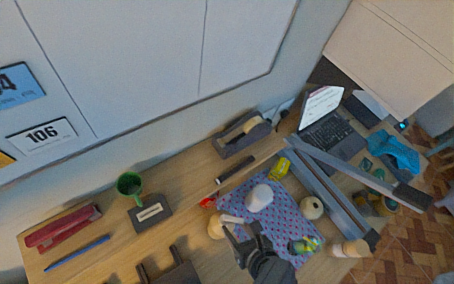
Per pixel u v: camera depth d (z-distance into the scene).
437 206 1.873
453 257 1.659
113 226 0.485
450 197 1.813
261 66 0.491
